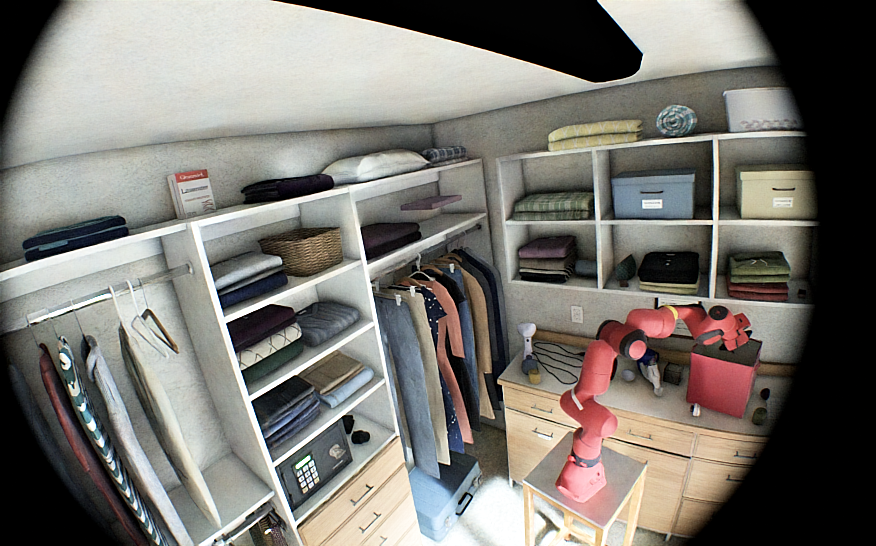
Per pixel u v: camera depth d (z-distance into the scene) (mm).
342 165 1646
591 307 2177
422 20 391
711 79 1495
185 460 886
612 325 1361
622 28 734
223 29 463
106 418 1155
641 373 1889
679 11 624
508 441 2196
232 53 561
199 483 906
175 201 1237
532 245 2078
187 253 1113
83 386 930
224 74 660
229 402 1277
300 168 1772
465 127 2404
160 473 1286
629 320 1335
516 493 2252
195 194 1250
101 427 901
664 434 1552
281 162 1693
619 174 1758
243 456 1398
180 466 985
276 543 1302
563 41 562
